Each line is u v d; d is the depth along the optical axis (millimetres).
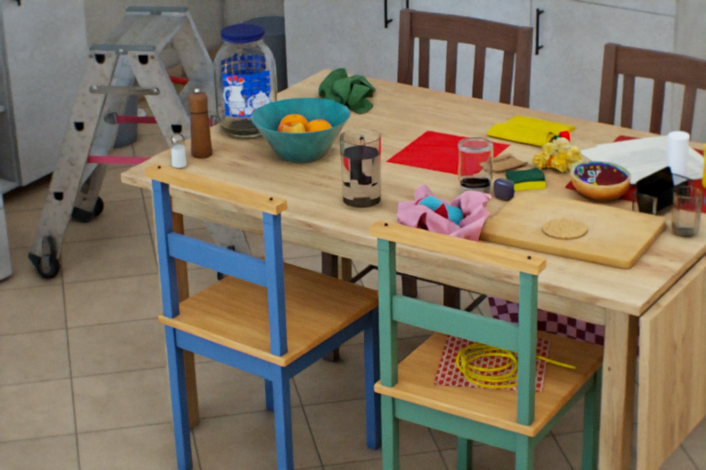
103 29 6438
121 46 4904
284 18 6754
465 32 4598
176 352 4035
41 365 4712
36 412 4473
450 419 3611
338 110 4157
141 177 4033
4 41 5538
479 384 3650
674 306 3438
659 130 4334
